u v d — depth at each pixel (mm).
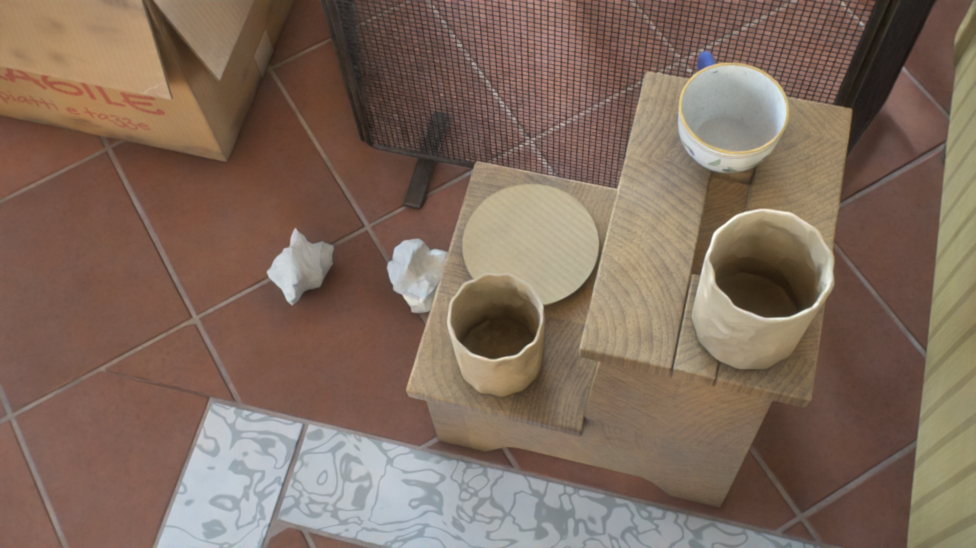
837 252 1390
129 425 1330
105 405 1342
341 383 1342
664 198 932
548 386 1097
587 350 877
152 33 1211
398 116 1386
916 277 1370
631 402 1008
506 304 1091
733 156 882
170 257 1426
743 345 816
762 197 929
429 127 1485
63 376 1361
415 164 1471
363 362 1353
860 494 1258
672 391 956
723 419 987
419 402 1327
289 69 1546
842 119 959
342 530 1265
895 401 1304
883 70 1262
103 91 1389
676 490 1236
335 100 1520
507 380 1049
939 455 1004
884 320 1348
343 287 1398
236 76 1449
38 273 1424
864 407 1302
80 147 1505
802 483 1266
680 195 933
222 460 1306
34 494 1298
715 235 796
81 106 1443
